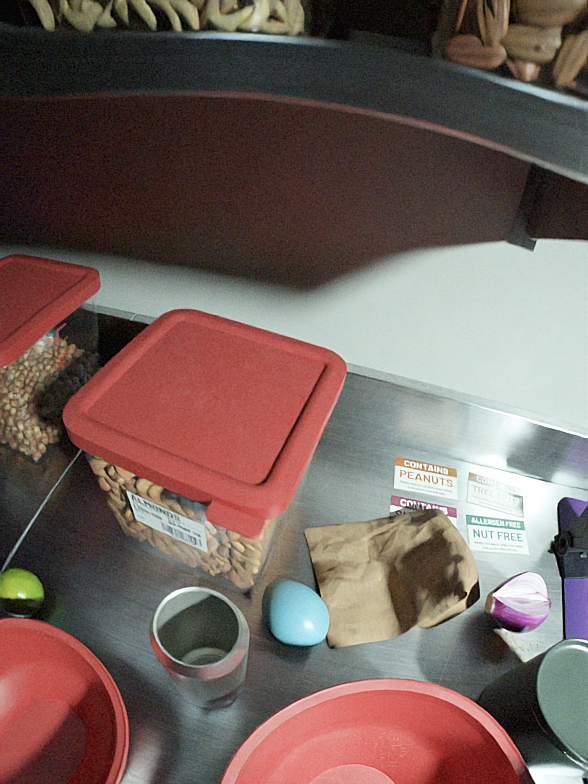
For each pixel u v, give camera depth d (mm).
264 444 342
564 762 255
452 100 132
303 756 297
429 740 299
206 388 381
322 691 281
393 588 454
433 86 131
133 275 577
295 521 515
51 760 279
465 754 274
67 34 141
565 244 410
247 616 421
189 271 554
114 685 275
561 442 552
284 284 536
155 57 142
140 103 418
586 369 495
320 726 304
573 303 449
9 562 412
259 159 442
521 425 553
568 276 431
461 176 401
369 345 562
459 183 406
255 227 496
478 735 267
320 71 137
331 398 386
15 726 291
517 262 442
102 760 272
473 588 446
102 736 287
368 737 312
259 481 316
